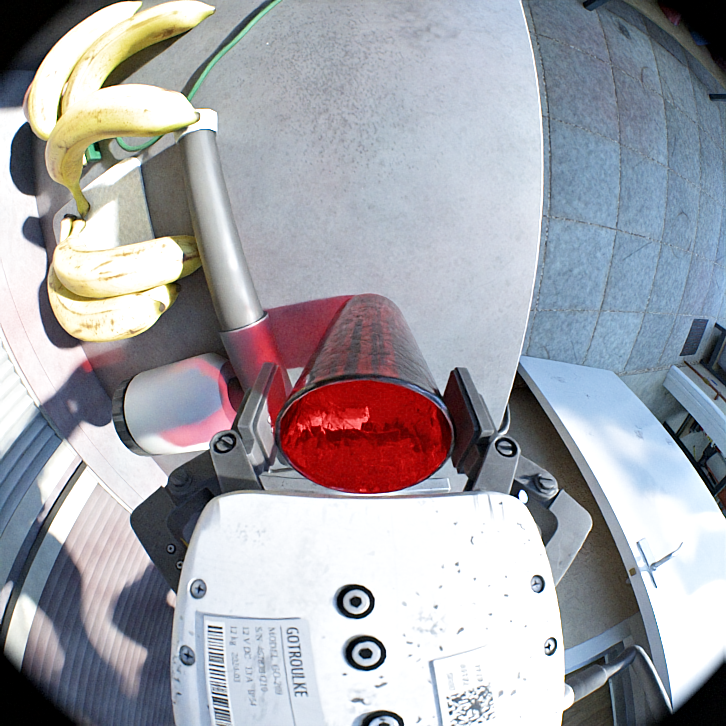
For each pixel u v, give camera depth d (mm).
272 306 208
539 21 332
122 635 155
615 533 425
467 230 173
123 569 232
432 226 173
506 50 91
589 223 799
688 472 527
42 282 161
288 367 240
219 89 112
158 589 277
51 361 182
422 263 188
